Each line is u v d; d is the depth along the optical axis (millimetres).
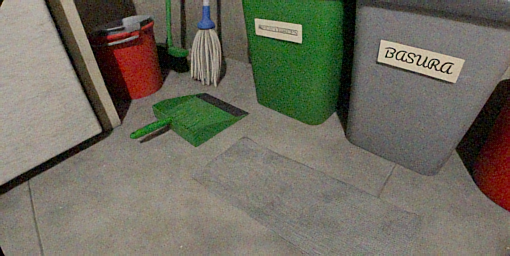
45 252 386
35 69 462
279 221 439
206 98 849
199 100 843
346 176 530
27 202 485
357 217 435
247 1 599
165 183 537
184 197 503
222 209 475
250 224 445
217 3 1062
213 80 916
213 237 424
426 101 424
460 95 373
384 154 559
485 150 452
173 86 964
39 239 411
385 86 471
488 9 280
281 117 738
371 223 422
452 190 468
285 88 680
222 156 592
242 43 1083
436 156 464
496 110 527
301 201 477
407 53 400
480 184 457
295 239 406
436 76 383
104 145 662
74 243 405
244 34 1045
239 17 1014
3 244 390
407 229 400
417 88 424
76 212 466
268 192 502
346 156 583
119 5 995
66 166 590
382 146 552
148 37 814
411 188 485
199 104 819
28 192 511
